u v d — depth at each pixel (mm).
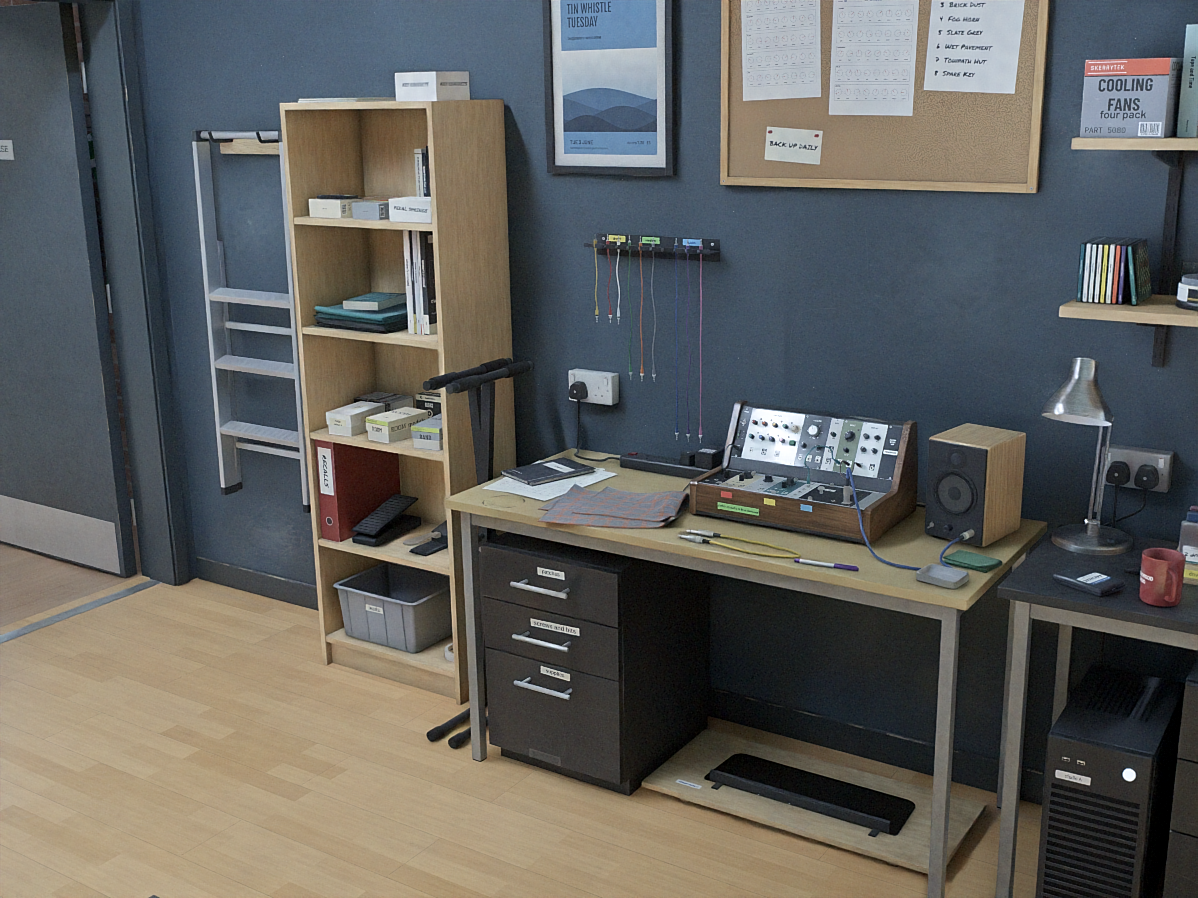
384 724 3800
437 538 4015
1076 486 3094
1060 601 2640
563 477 3529
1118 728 2752
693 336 3571
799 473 3224
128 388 4809
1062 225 2979
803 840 3177
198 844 3205
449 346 3653
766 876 3034
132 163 4513
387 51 3927
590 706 3333
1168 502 2988
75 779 3522
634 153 3530
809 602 3559
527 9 3627
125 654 4311
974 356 3158
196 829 3271
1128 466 2971
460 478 3769
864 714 3544
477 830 3245
